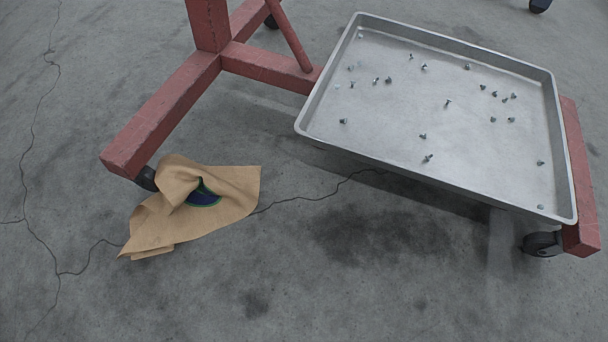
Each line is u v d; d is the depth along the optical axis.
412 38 0.769
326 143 0.532
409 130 0.608
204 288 0.569
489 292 0.602
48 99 0.794
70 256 0.573
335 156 0.760
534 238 0.608
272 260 0.608
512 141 0.615
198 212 0.647
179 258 0.595
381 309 0.573
